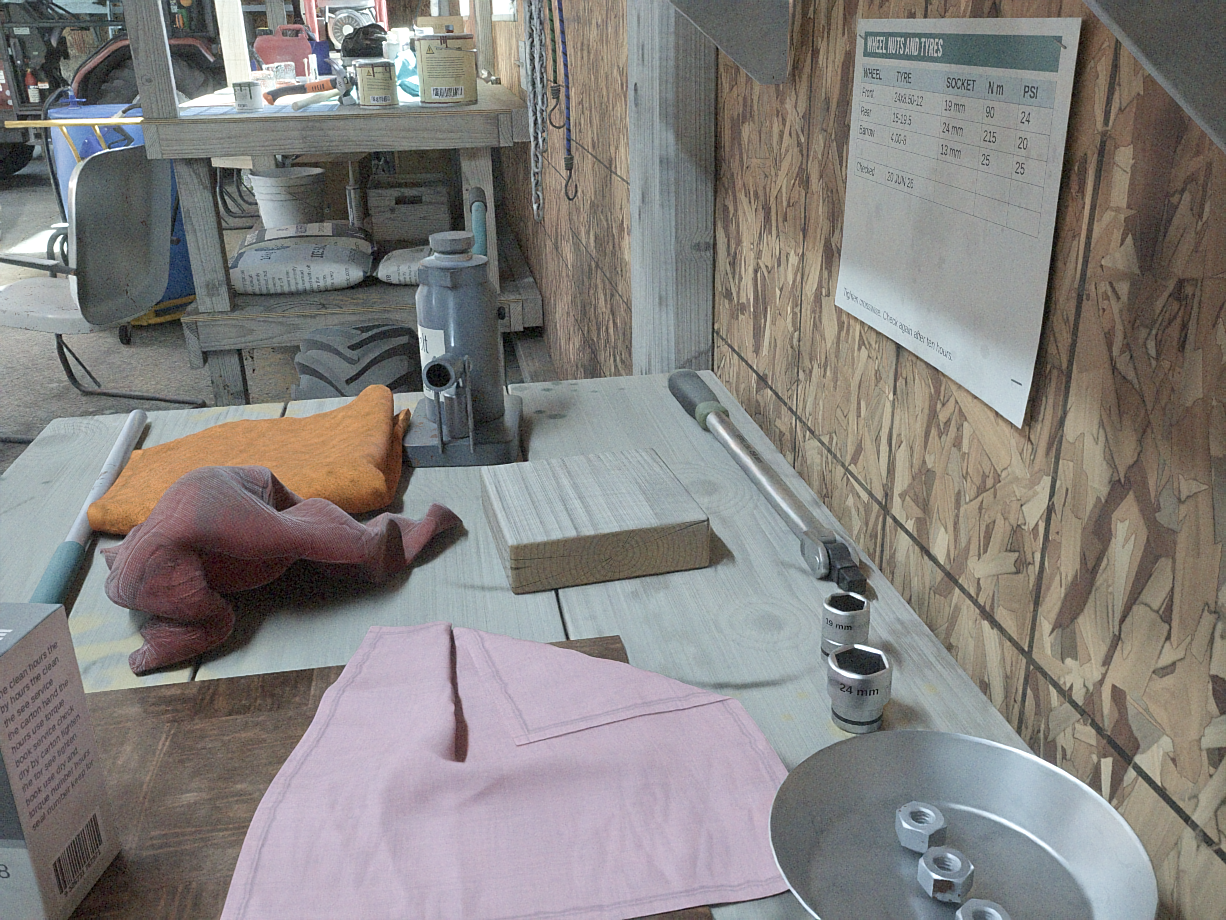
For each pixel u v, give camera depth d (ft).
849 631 2.074
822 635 2.124
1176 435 1.546
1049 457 1.875
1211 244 1.448
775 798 1.566
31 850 1.474
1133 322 1.620
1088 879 1.521
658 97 3.800
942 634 2.353
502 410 3.285
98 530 2.705
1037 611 1.957
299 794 1.787
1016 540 2.008
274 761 1.877
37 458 3.247
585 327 7.803
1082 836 1.557
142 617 2.362
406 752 1.775
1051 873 1.551
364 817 1.727
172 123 9.718
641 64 4.046
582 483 2.646
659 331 4.121
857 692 1.876
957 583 2.261
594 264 7.093
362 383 6.561
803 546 2.504
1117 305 1.655
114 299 11.562
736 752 1.876
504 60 13.231
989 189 1.974
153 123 9.695
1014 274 1.915
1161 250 1.547
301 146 9.953
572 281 8.339
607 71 5.986
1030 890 1.522
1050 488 1.880
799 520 2.583
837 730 1.933
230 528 2.170
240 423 3.151
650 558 2.455
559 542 2.384
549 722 1.946
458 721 1.963
